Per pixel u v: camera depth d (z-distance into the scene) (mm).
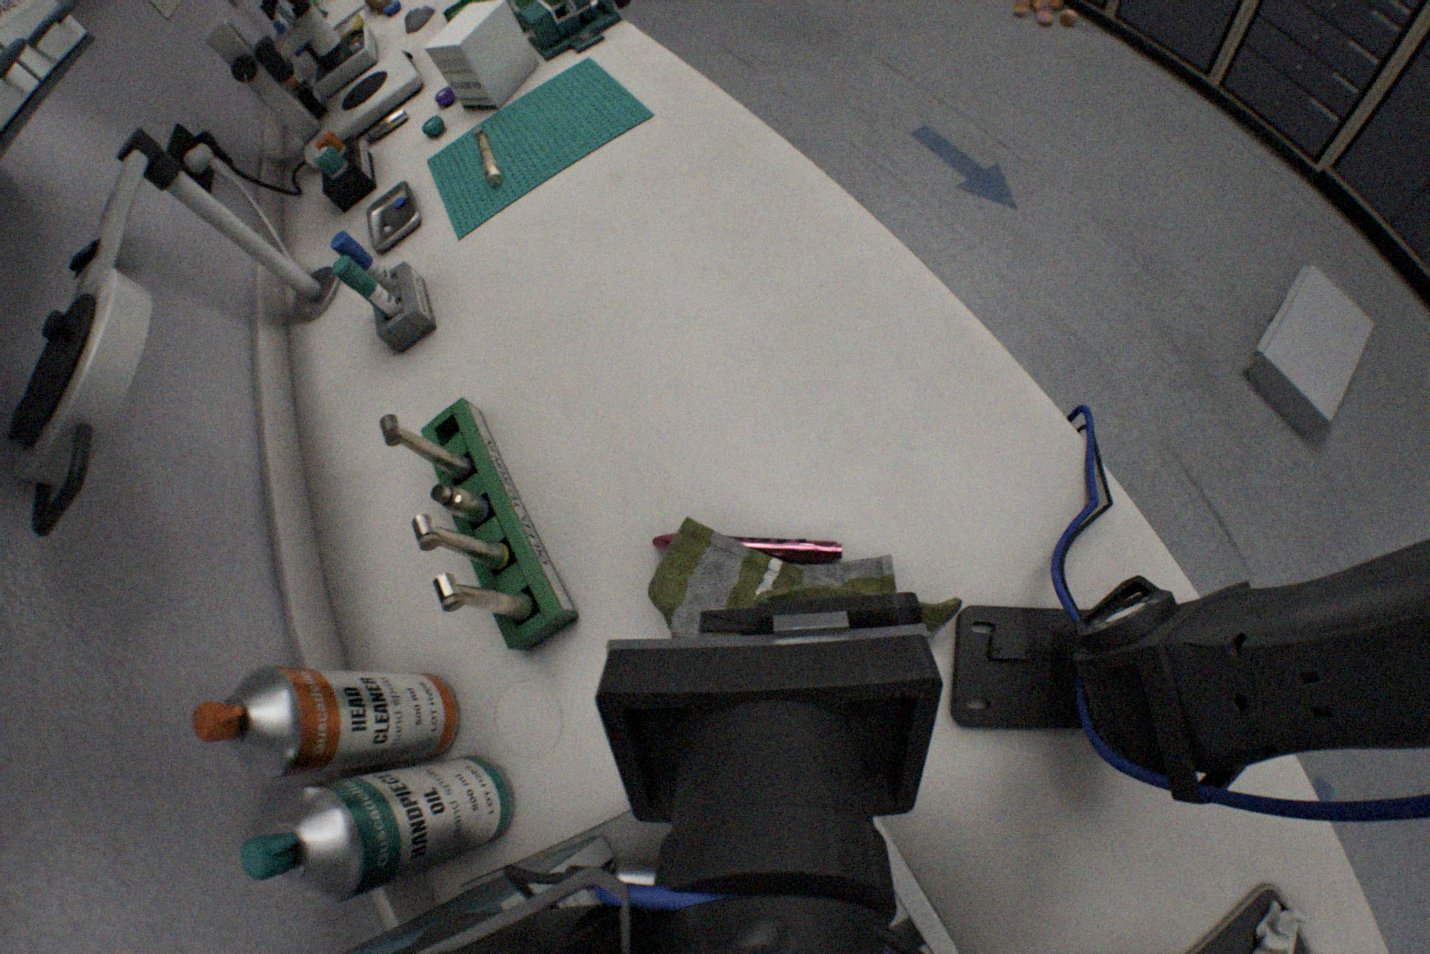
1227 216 1259
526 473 447
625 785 171
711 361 442
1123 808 267
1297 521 967
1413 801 61
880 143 1622
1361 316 961
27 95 168
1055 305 1310
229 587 362
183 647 292
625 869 126
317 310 590
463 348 511
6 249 243
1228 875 227
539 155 586
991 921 264
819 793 121
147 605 280
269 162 749
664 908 105
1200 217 1282
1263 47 1070
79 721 193
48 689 184
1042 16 1644
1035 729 301
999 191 1464
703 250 482
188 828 221
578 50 654
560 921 111
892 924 257
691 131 544
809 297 441
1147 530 321
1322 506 954
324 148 598
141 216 422
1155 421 1149
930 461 376
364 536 467
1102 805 272
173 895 186
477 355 504
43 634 196
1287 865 214
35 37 169
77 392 198
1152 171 1369
